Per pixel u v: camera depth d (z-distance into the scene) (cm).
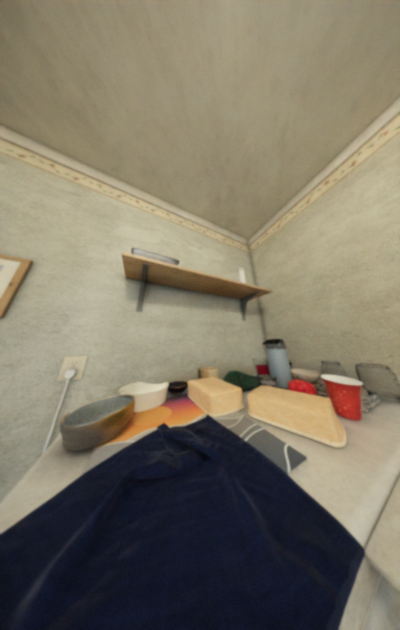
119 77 51.6
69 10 41.2
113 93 54.9
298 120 62.3
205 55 47.9
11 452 38.8
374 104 58.3
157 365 63.6
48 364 47.7
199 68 50.2
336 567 11.0
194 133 65.7
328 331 69.8
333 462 20.4
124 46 46.3
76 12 41.5
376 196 61.3
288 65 49.9
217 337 84.3
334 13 42.1
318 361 71.8
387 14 42.3
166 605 9.4
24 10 41.1
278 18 42.6
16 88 53.6
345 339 63.7
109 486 17.1
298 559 11.3
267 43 46.1
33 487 17.4
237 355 86.9
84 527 12.2
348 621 9.6
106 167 77.8
